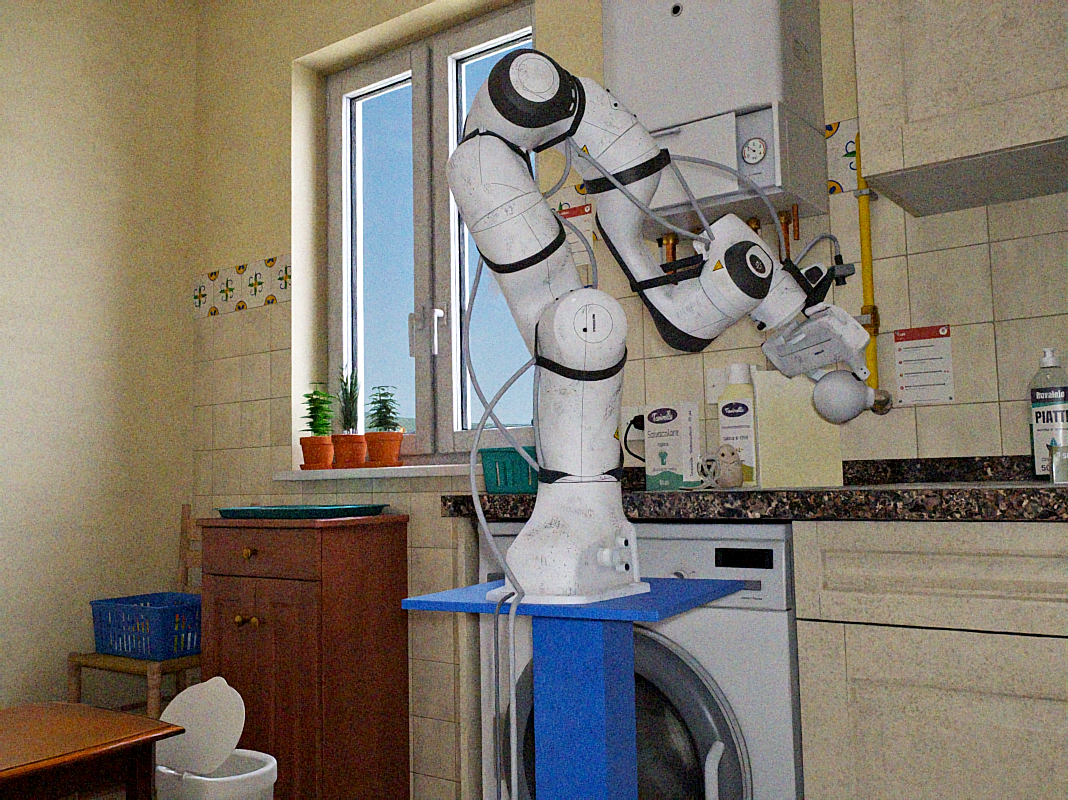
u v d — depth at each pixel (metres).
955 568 1.282
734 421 1.983
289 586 2.454
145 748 1.905
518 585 1.129
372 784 2.498
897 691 1.321
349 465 2.796
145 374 3.154
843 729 1.355
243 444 3.113
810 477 1.734
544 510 1.236
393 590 2.606
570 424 1.237
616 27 2.033
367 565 2.536
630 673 1.275
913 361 1.888
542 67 1.242
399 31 2.894
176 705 2.128
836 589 1.377
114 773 1.864
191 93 3.368
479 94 1.298
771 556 1.458
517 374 1.211
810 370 1.528
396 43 2.972
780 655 1.442
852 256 1.972
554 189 1.338
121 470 3.065
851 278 1.971
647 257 1.428
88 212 3.035
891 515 1.293
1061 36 1.467
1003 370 1.792
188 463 3.260
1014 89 1.507
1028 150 1.515
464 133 1.380
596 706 1.203
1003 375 1.792
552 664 1.234
